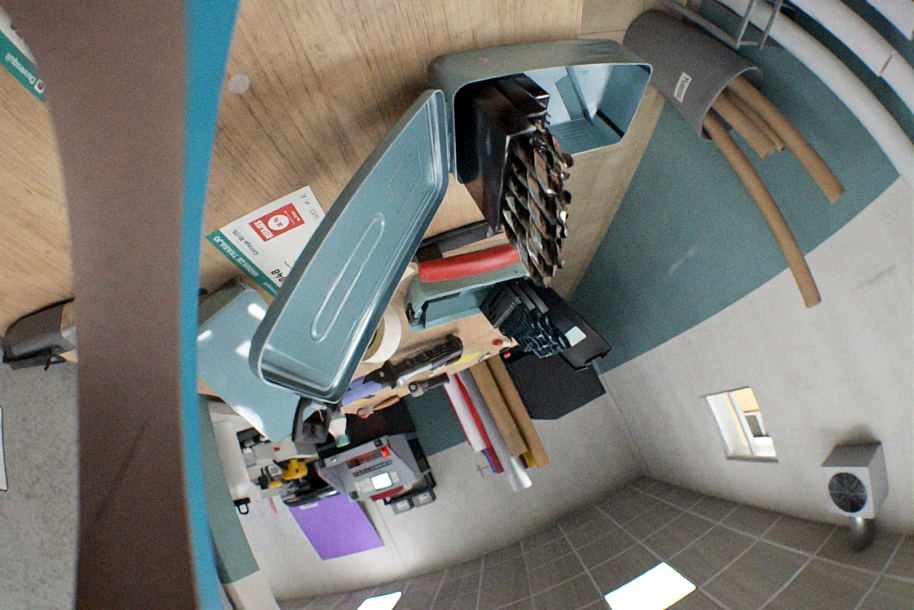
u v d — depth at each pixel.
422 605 2.939
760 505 1.650
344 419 0.786
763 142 0.765
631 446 4.301
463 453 4.612
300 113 0.187
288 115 0.184
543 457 1.910
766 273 1.291
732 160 1.010
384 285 0.230
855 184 0.589
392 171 0.180
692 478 2.744
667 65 0.930
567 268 3.545
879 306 0.612
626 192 2.279
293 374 0.154
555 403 2.233
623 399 4.026
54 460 0.165
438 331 0.720
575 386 2.254
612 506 3.703
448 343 0.752
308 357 0.164
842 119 0.520
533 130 0.159
